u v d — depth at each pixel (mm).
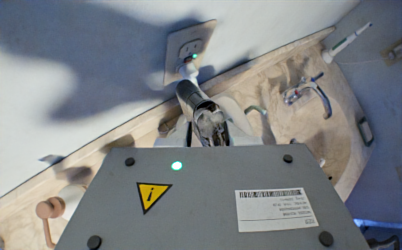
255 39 343
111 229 67
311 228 65
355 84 712
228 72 418
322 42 729
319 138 744
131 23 141
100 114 246
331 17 513
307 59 656
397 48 476
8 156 166
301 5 302
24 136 163
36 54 102
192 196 83
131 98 266
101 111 240
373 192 808
